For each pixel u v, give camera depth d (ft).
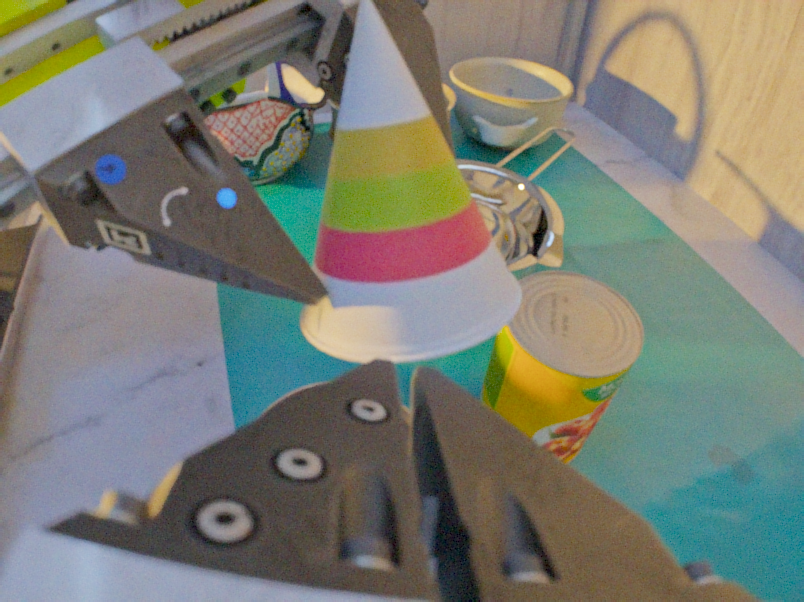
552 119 1.784
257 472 0.201
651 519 0.890
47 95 0.325
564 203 1.701
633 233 1.590
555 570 0.181
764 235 1.562
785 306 1.358
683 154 1.842
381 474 0.221
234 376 1.140
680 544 0.855
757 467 0.966
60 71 0.363
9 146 0.311
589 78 2.263
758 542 0.848
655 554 0.199
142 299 1.319
